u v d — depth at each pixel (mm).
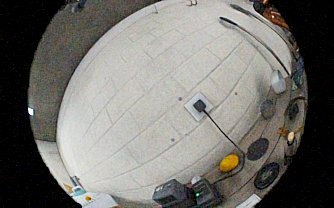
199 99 309
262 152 106
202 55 385
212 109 324
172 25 476
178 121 338
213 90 340
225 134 268
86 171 339
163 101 366
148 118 361
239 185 81
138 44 478
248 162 132
